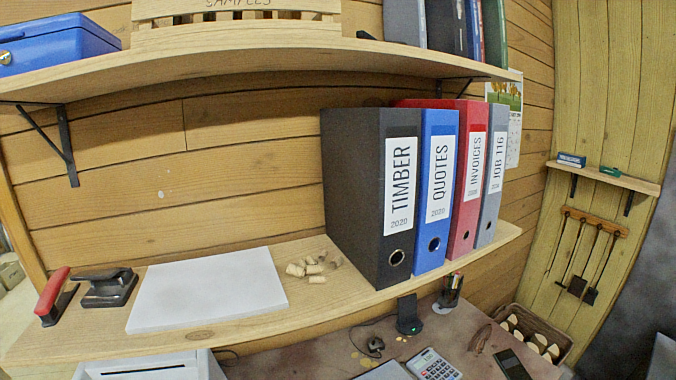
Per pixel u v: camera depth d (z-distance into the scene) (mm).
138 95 396
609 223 839
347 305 409
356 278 481
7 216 282
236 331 340
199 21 407
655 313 592
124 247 450
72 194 368
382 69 554
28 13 227
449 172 435
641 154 676
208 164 502
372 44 362
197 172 495
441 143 410
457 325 758
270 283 447
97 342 253
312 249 589
